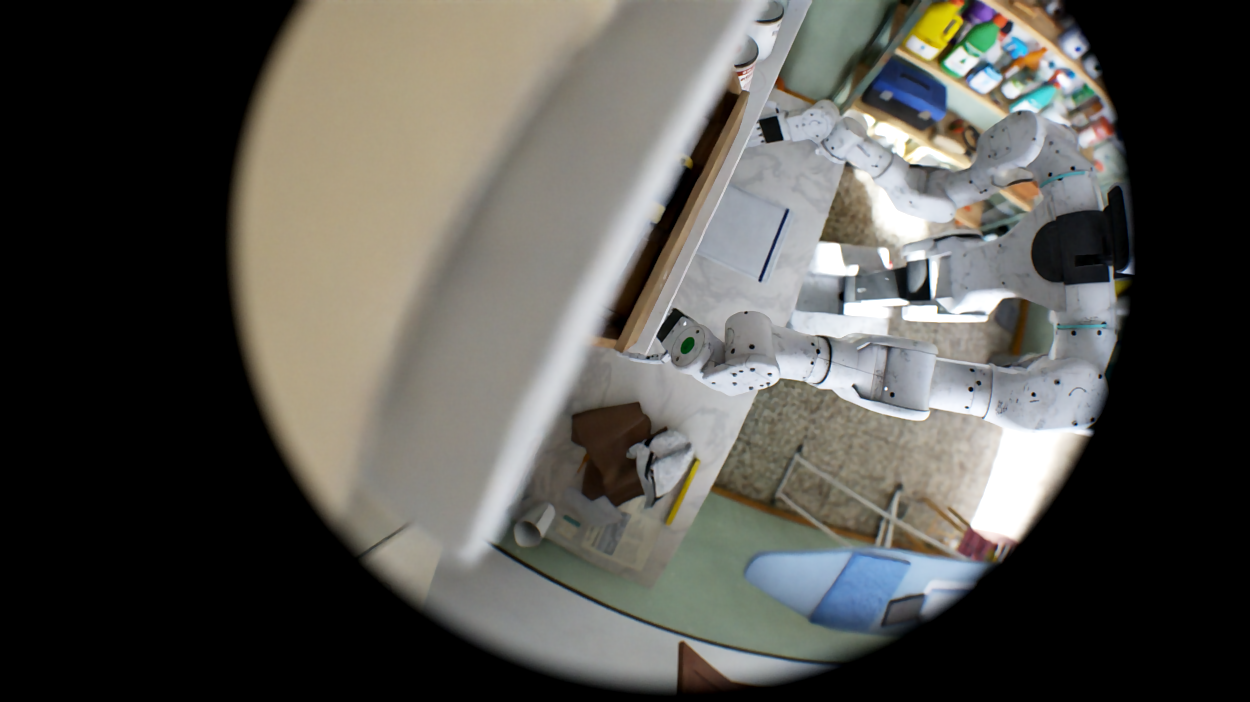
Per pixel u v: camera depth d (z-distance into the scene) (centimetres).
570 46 7.4
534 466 80.6
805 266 92.8
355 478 23.7
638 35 8.5
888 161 67.2
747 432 160.9
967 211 176.4
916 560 68.3
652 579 72.3
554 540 75.2
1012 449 148.7
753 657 53.5
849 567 68.9
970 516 140.2
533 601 52.7
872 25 130.0
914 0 107.3
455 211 5.5
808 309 154.1
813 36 153.4
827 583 68.7
